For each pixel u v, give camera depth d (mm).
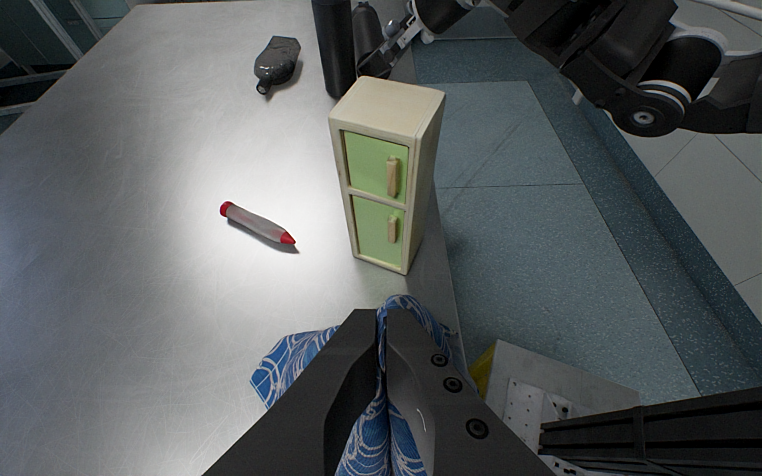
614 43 277
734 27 1180
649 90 293
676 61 289
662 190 1497
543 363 733
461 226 1552
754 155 1129
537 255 1447
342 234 432
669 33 297
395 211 301
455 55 2529
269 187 486
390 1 894
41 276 405
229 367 335
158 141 557
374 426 161
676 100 284
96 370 337
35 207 474
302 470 67
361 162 265
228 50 747
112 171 515
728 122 275
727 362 1166
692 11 1333
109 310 376
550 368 727
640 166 1611
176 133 569
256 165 515
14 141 567
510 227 1542
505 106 2116
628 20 276
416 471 186
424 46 2628
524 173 1751
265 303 376
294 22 829
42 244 434
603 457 439
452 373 92
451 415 79
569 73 320
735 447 285
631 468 427
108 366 339
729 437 284
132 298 384
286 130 566
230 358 341
